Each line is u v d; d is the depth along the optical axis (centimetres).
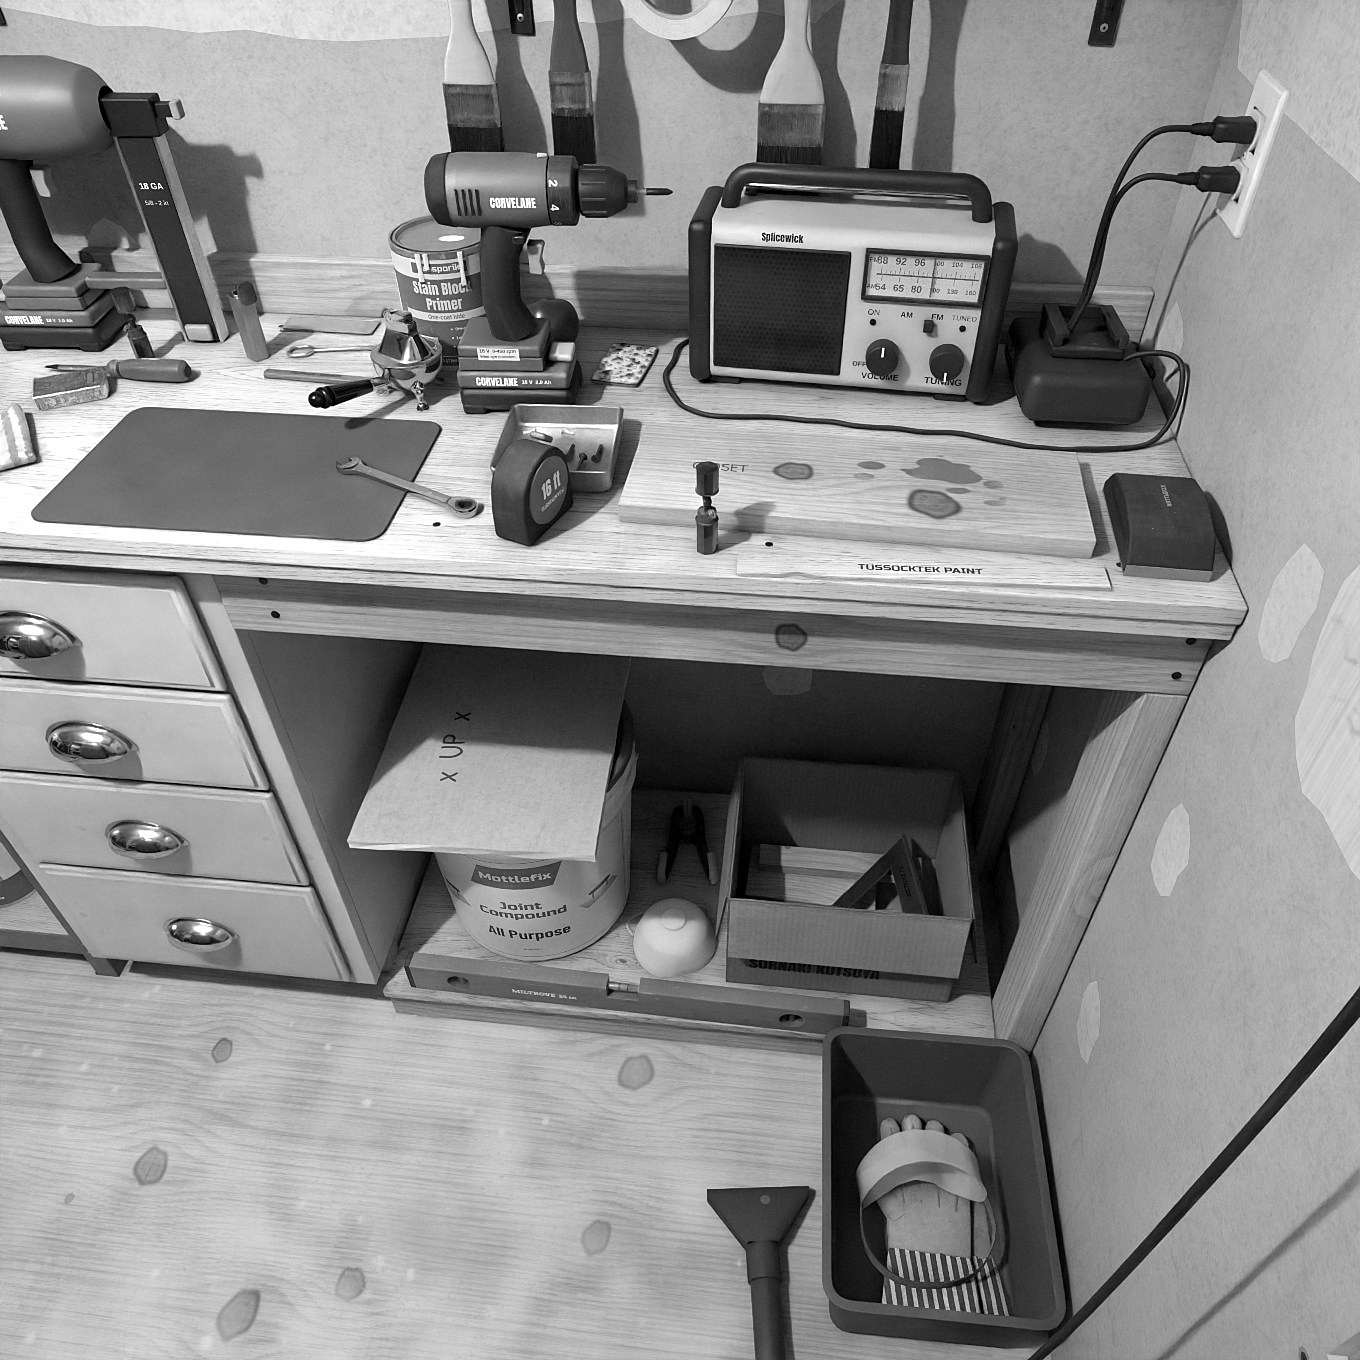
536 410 102.6
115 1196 135.7
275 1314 125.7
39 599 100.1
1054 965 123.9
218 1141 140.8
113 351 116.4
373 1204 134.8
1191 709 93.2
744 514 89.4
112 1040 151.4
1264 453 82.2
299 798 119.2
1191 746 92.6
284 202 116.2
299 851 126.3
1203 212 98.7
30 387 110.5
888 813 157.5
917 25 98.2
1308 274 77.1
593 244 115.6
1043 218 108.6
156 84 109.2
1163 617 84.2
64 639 102.4
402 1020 153.4
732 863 139.0
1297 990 71.4
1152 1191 94.3
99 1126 142.3
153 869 130.1
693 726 165.8
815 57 100.9
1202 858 88.5
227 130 111.6
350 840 123.6
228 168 114.3
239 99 109.3
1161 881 97.2
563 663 145.8
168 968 159.9
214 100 109.7
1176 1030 91.4
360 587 95.4
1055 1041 128.0
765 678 157.0
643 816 170.7
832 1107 143.0
